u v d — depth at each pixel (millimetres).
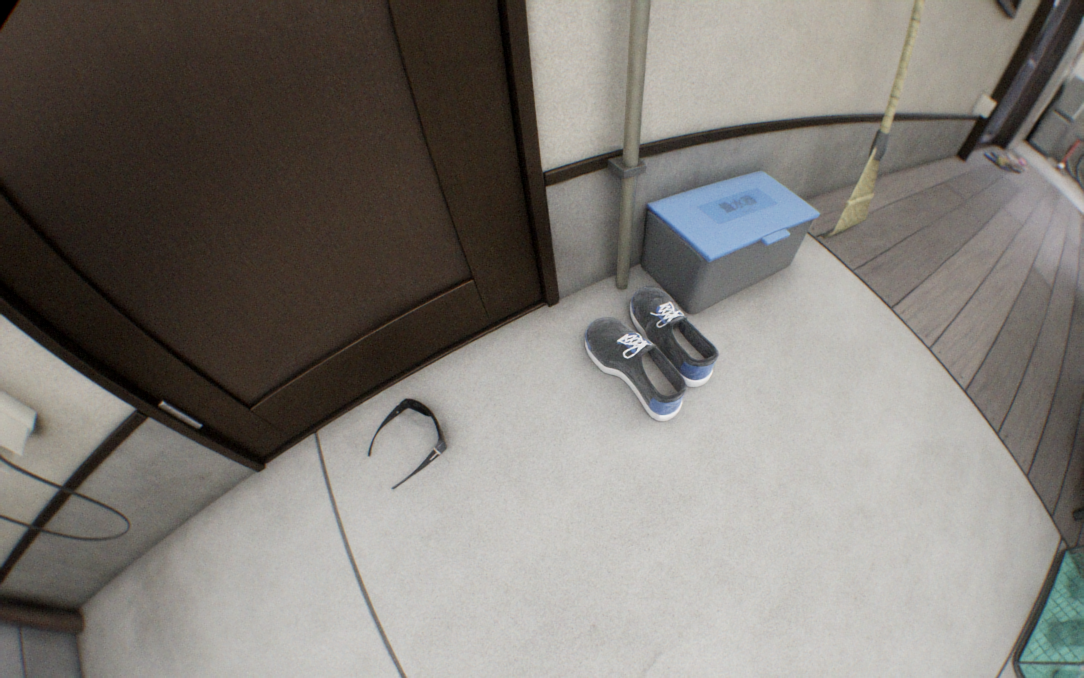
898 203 1169
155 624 411
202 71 171
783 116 724
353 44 264
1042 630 451
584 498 644
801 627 543
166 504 471
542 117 476
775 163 854
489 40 345
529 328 806
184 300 328
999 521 616
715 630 545
